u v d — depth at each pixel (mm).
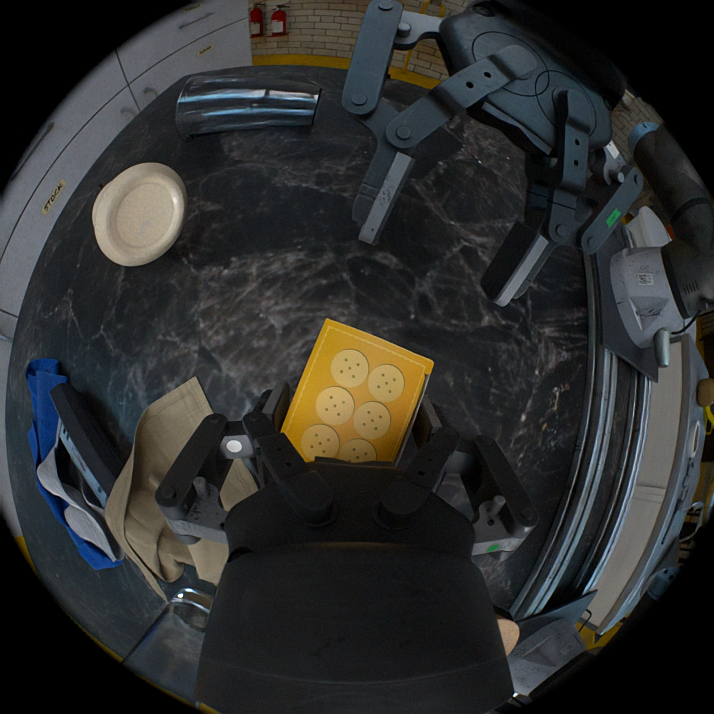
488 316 231
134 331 193
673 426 357
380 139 78
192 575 164
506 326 232
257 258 215
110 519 117
